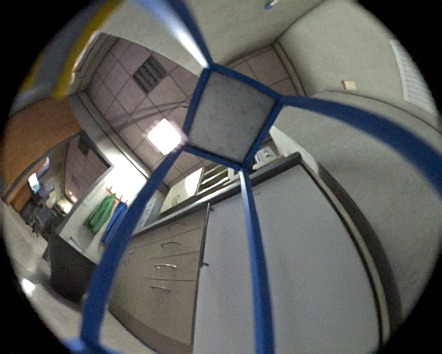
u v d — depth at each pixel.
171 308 0.380
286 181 0.537
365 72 0.366
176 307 0.377
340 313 0.123
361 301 0.106
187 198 1.645
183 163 2.800
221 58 1.158
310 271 0.255
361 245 0.203
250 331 0.207
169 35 0.345
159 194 2.864
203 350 0.190
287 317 0.196
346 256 0.215
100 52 0.875
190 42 0.129
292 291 0.245
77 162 2.664
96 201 1.486
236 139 0.520
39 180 1.297
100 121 1.887
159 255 0.698
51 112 0.654
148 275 0.610
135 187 2.336
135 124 2.201
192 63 0.890
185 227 0.757
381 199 0.230
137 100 1.896
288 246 0.347
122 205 1.863
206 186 1.804
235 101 0.426
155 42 0.341
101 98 1.699
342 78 0.679
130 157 2.428
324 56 0.667
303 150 0.666
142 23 0.170
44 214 1.750
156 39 0.322
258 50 1.397
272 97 0.394
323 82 1.006
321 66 0.829
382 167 0.270
